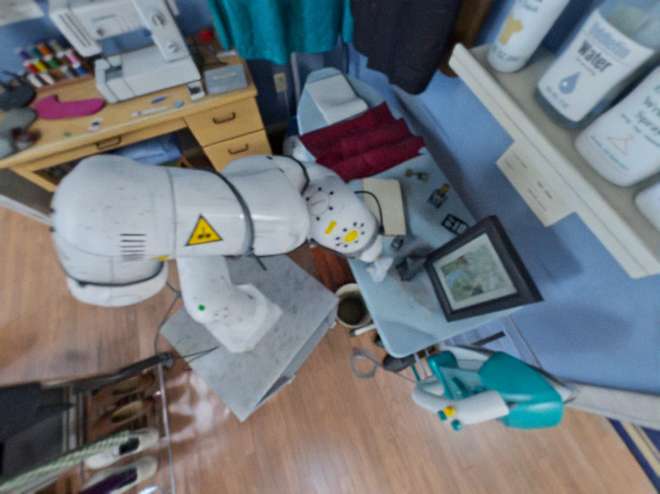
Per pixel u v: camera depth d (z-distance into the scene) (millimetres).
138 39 1235
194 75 1116
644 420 532
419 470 1199
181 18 1222
